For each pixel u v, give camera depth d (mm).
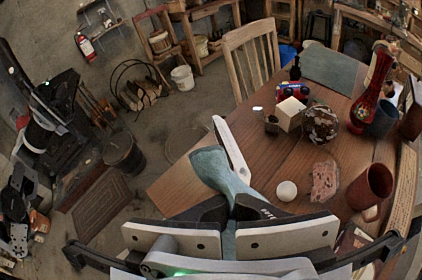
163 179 406
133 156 1186
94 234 1011
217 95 1732
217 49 1988
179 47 1696
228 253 150
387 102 297
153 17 1638
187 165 418
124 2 1276
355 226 216
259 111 390
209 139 455
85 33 1177
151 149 1460
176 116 1659
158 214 1078
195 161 145
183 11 1347
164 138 1509
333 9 1089
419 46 473
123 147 1126
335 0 1084
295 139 401
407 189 207
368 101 282
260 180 357
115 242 969
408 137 282
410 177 217
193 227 59
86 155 1365
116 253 911
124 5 1300
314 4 1544
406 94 291
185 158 432
